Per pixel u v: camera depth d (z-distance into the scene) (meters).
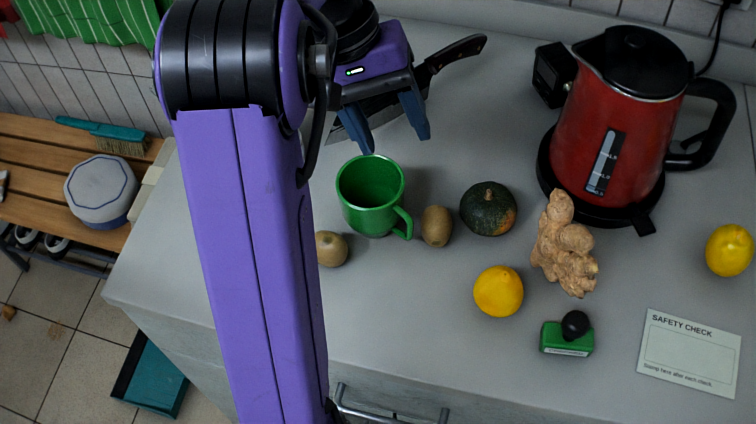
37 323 1.741
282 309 0.311
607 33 0.667
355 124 0.633
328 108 0.509
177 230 0.815
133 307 0.766
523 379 0.682
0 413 1.586
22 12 1.095
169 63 0.254
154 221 0.825
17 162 1.506
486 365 0.694
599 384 0.672
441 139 0.873
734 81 0.916
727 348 0.679
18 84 1.529
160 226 0.820
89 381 1.637
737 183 0.808
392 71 0.570
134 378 1.634
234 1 0.260
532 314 0.724
